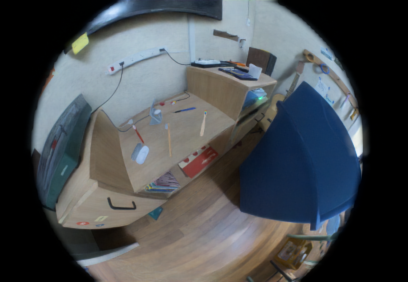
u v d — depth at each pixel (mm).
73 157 89
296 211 149
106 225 247
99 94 269
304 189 149
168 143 391
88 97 221
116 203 210
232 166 873
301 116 180
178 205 699
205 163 759
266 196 360
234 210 661
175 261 403
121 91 363
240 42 469
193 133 416
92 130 187
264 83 346
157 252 441
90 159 136
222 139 651
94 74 172
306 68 242
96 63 138
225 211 663
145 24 130
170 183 541
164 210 671
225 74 353
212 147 848
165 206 690
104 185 151
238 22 256
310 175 129
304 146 166
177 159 353
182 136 409
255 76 358
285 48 277
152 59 342
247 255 396
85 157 134
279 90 702
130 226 548
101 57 136
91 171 124
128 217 369
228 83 346
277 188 294
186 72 544
